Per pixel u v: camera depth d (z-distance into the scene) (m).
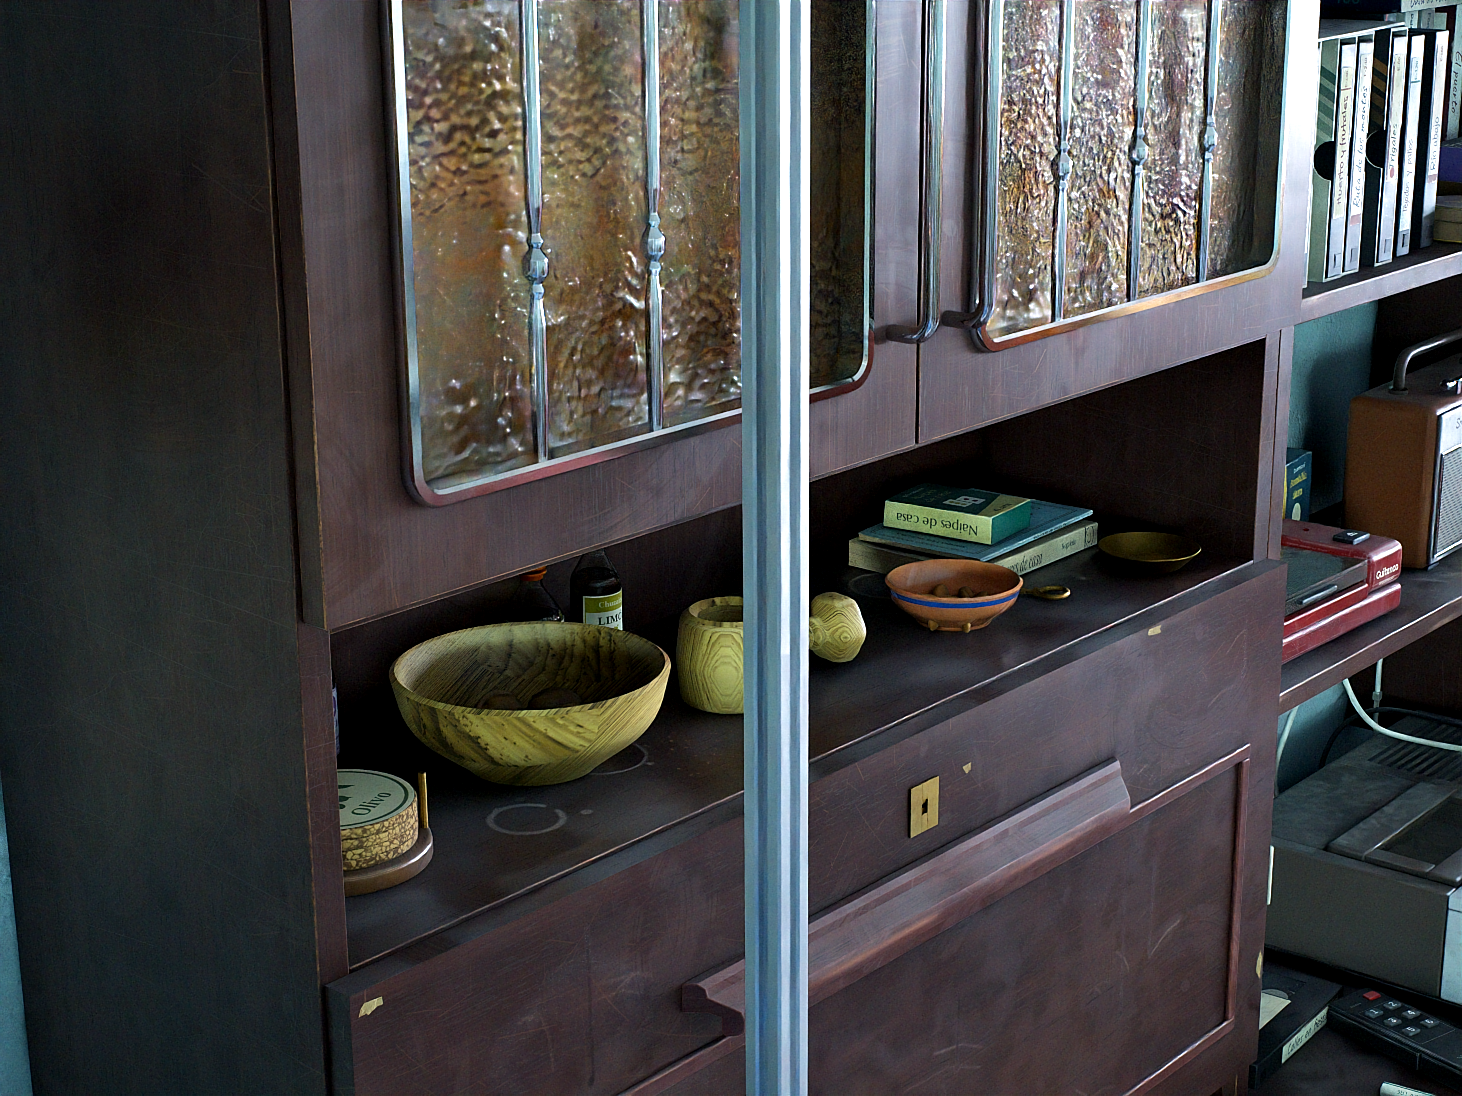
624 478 1.279
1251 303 1.772
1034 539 1.861
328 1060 1.216
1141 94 1.600
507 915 1.280
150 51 1.123
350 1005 1.193
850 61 1.370
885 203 1.410
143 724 1.253
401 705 1.435
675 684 1.619
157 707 1.241
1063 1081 1.766
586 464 1.244
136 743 1.261
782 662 0.971
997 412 1.541
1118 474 1.953
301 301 1.095
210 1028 1.276
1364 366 2.611
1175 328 1.694
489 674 1.535
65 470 1.248
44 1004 1.386
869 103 1.370
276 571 1.148
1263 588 1.867
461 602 1.596
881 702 1.583
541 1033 1.308
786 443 0.947
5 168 1.223
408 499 1.163
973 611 1.700
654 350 1.276
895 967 1.565
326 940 1.199
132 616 1.237
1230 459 1.881
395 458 1.152
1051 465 1.994
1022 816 1.635
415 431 1.148
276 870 1.203
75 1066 1.378
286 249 1.094
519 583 1.635
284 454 1.124
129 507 1.217
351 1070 1.204
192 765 1.232
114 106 1.150
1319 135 1.923
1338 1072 2.120
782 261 0.925
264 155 1.085
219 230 1.118
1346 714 2.739
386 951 1.234
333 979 1.208
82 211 1.187
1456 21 2.342
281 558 1.143
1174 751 1.804
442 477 1.194
